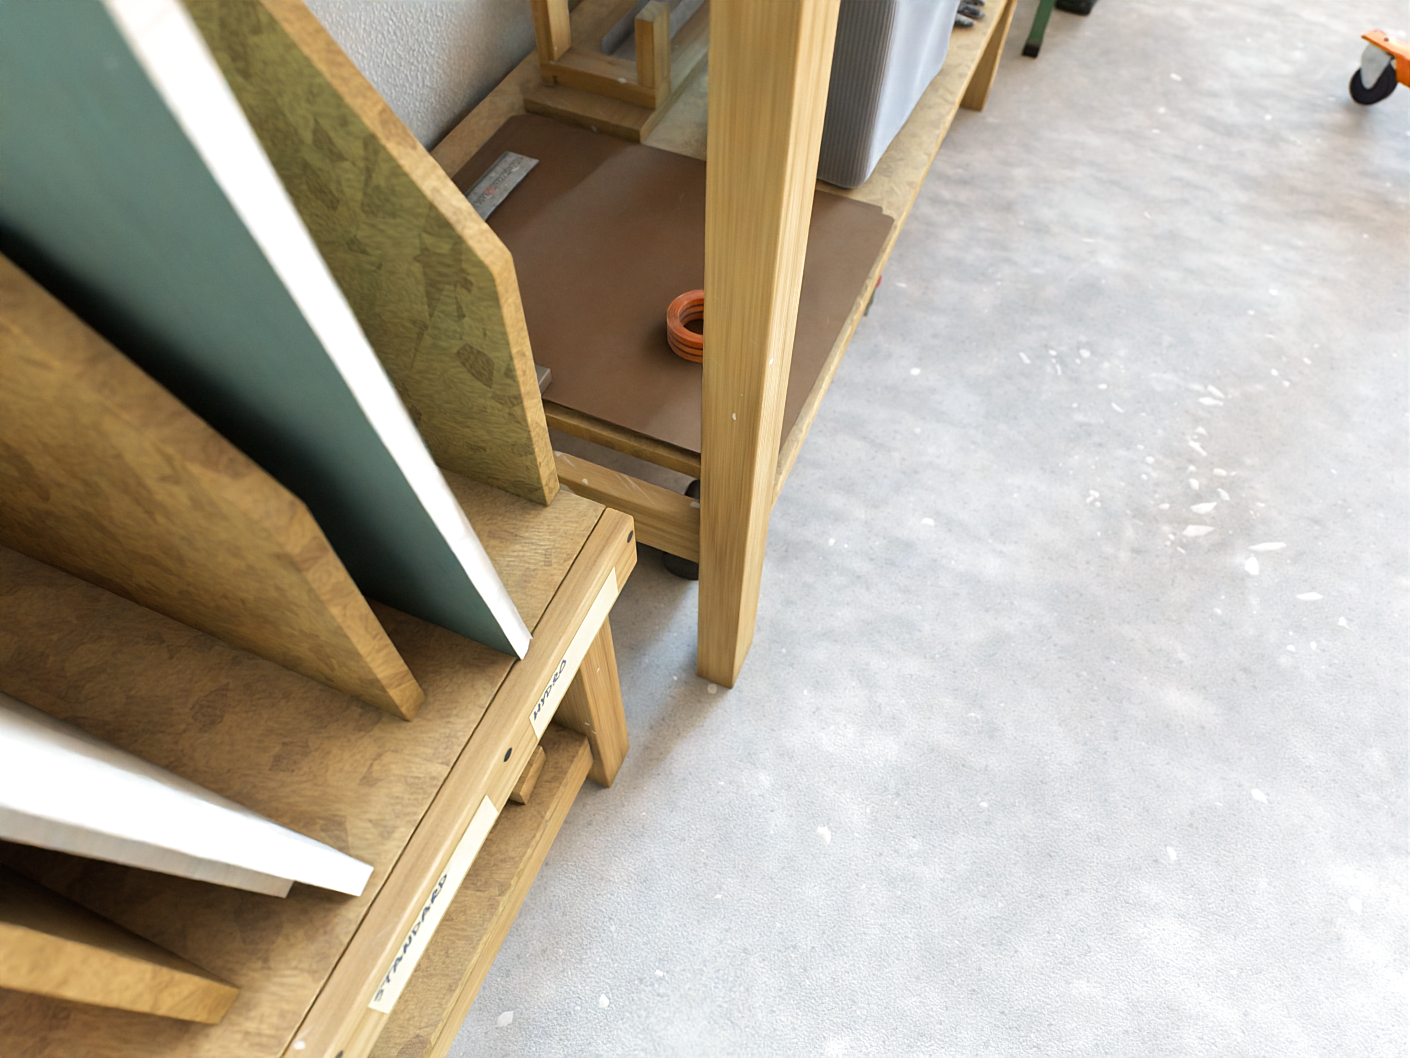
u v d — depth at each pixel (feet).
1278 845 2.711
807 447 3.539
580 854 2.653
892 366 3.796
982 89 4.774
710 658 2.816
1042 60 5.191
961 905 2.596
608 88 3.178
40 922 0.906
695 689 2.955
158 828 0.828
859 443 3.557
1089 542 3.315
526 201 2.916
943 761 2.836
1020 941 2.546
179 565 1.226
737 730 2.879
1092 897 2.616
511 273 1.251
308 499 1.191
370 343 1.467
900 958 2.514
